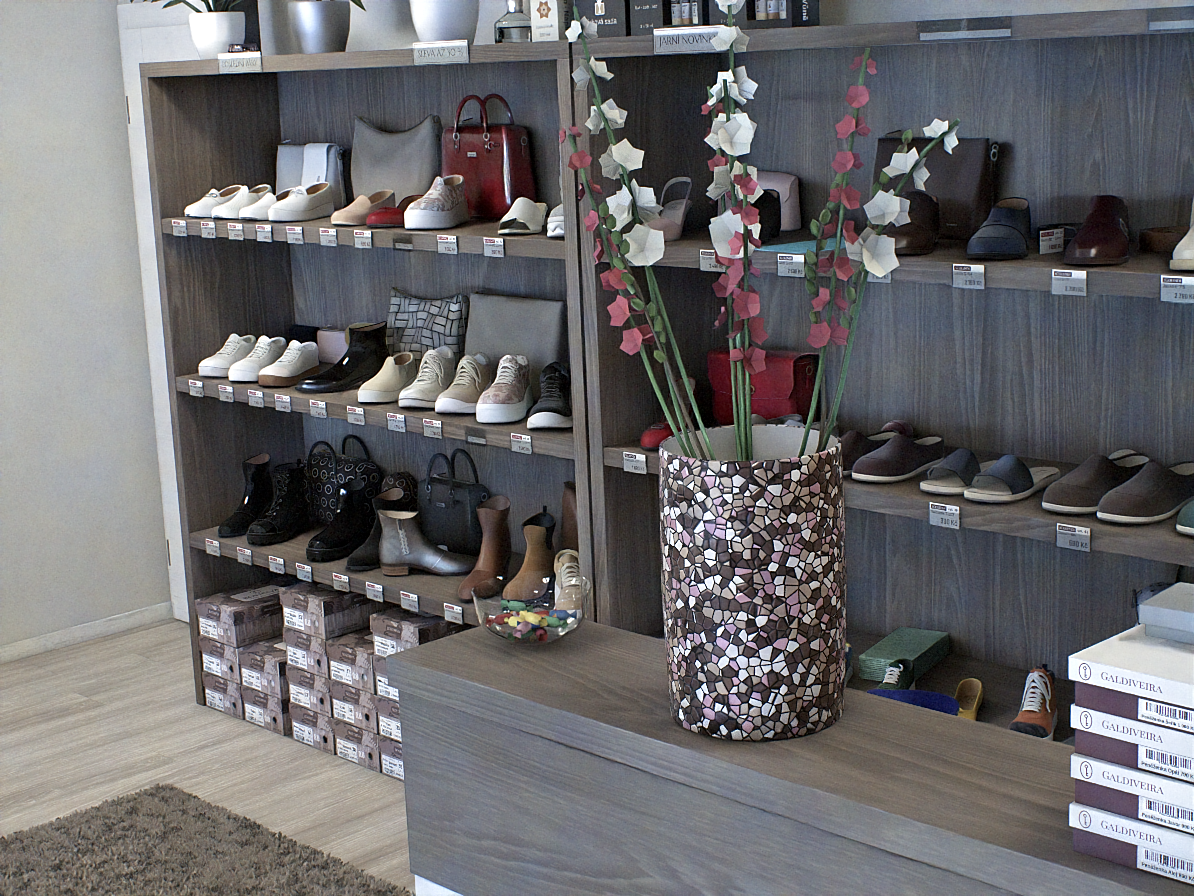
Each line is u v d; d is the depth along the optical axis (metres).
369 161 5.015
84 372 6.092
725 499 1.896
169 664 5.915
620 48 3.847
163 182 5.208
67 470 6.089
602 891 2.088
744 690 1.934
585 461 4.140
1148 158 3.516
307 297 5.513
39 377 5.981
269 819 4.652
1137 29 3.023
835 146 4.034
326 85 5.272
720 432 2.066
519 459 4.957
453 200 4.578
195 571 5.431
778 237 3.952
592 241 4.004
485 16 4.797
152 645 6.121
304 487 5.453
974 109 3.769
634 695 2.104
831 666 1.965
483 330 4.798
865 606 4.197
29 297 5.924
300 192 4.950
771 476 1.887
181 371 5.320
